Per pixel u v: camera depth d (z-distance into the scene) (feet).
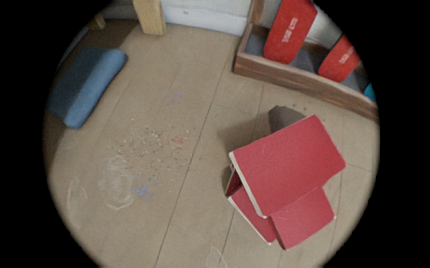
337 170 0.740
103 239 1.047
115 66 1.455
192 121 1.378
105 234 1.061
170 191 1.183
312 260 1.007
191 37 1.735
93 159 1.254
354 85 1.409
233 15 1.541
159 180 1.209
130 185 1.191
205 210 1.142
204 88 1.494
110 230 1.074
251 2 1.357
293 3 0.934
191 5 1.561
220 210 1.143
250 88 1.500
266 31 1.519
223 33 1.763
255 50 1.509
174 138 1.324
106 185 1.186
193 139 1.323
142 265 1.000
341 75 1.307
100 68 1.401
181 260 1.023
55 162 1.232
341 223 1.094
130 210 1.129
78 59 1.478
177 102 1.440
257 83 1.522
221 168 1.246
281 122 1.374
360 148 1.310
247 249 1.052
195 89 1.489
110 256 1.006
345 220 1.100
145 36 1.748
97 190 1.170
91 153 1.273
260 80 1.521
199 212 1.137
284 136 0.798
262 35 1.579
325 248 1.033
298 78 1.329
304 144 0.785
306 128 0.814
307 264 0.999
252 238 1.078
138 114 1.397
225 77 1.540
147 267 0.996
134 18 1.860
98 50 1.514
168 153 1.281
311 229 0.723
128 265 0.993
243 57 1.323
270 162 0.753
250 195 0.749
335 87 1.253
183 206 1.149
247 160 0.755
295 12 0.994
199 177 1.221
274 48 1.341
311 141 0.790
